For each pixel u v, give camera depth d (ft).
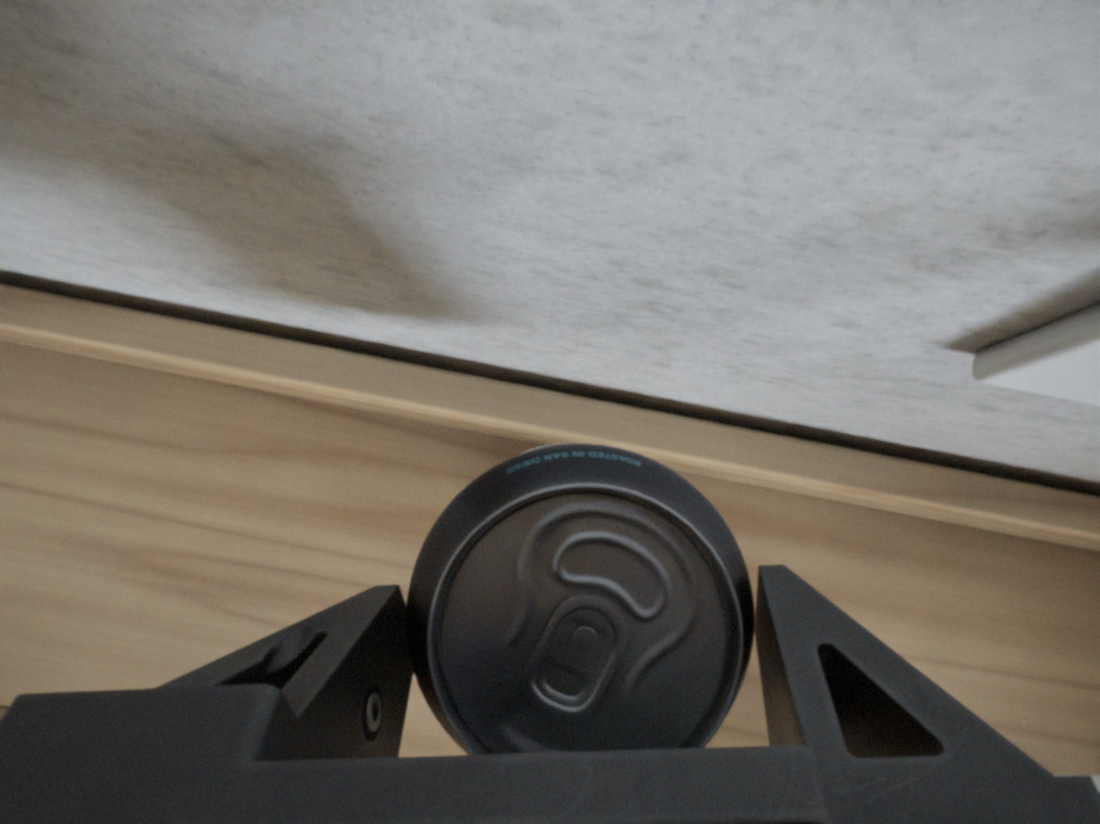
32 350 1.037
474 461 1.047
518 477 0.394
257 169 0.506
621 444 0.930
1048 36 0.270
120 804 0.245
